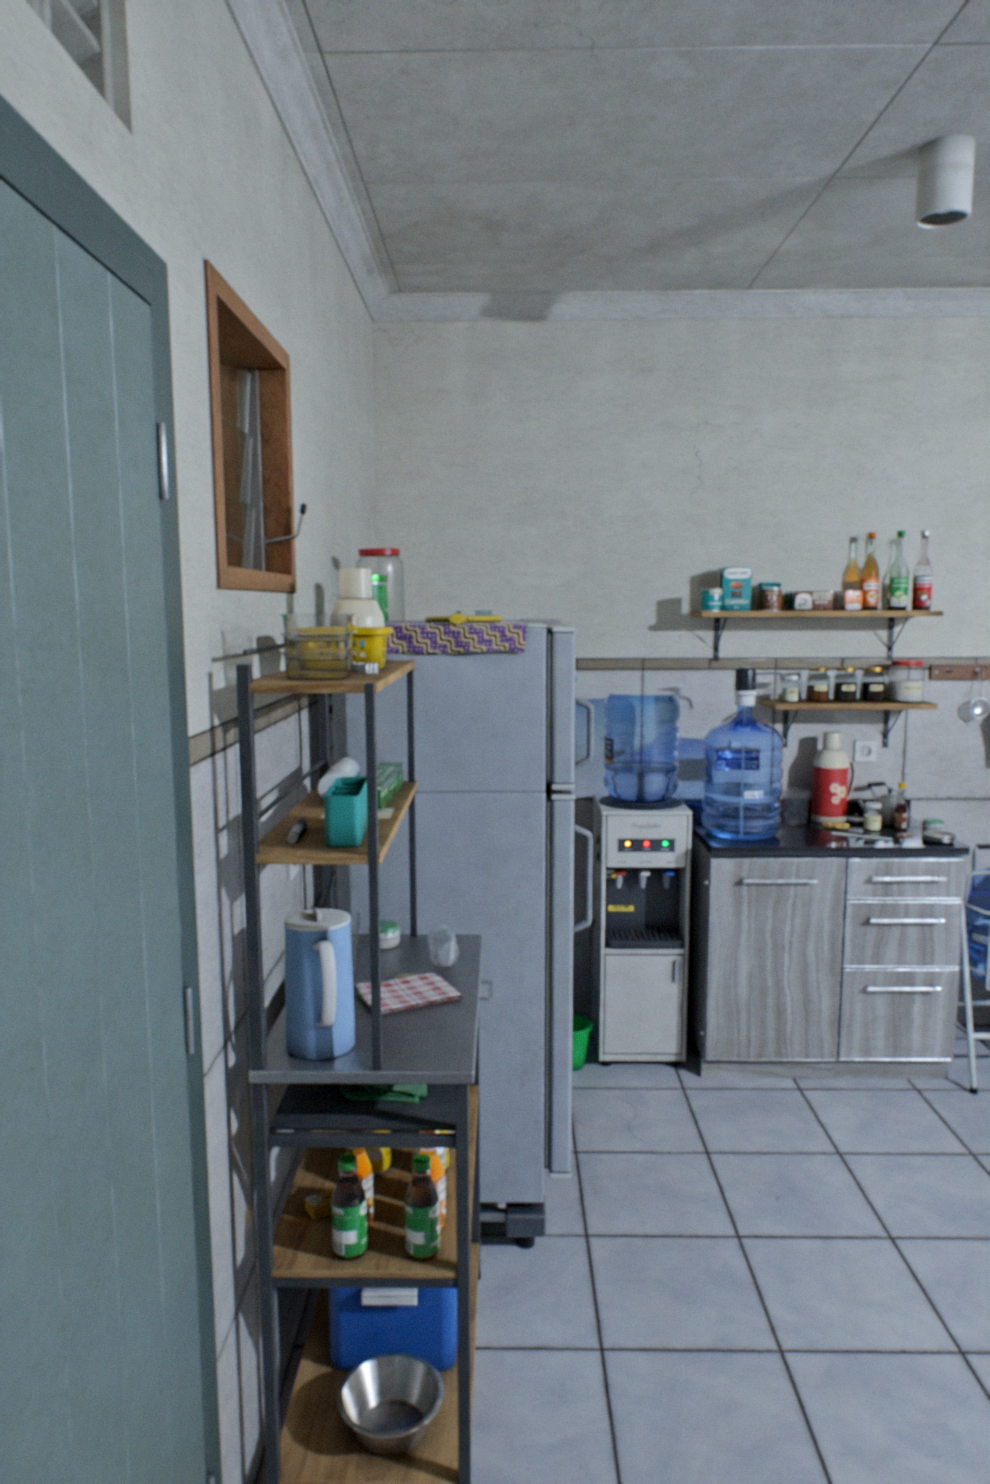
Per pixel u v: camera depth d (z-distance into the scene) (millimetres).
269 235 1989
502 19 1849
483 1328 2255
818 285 3392
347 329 2980
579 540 3637
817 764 3609
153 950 1303
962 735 3711
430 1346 1985
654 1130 3103
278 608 2063
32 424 971
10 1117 926
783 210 2747
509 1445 1940
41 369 990
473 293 3455
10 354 928
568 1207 2707
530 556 3648
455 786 2360
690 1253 2514
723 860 3299
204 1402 1521
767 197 2660
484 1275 2434
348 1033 1703
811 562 3633
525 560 3650
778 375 3546
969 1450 1924
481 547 3647
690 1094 3331
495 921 2404
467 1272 1683
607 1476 1870
